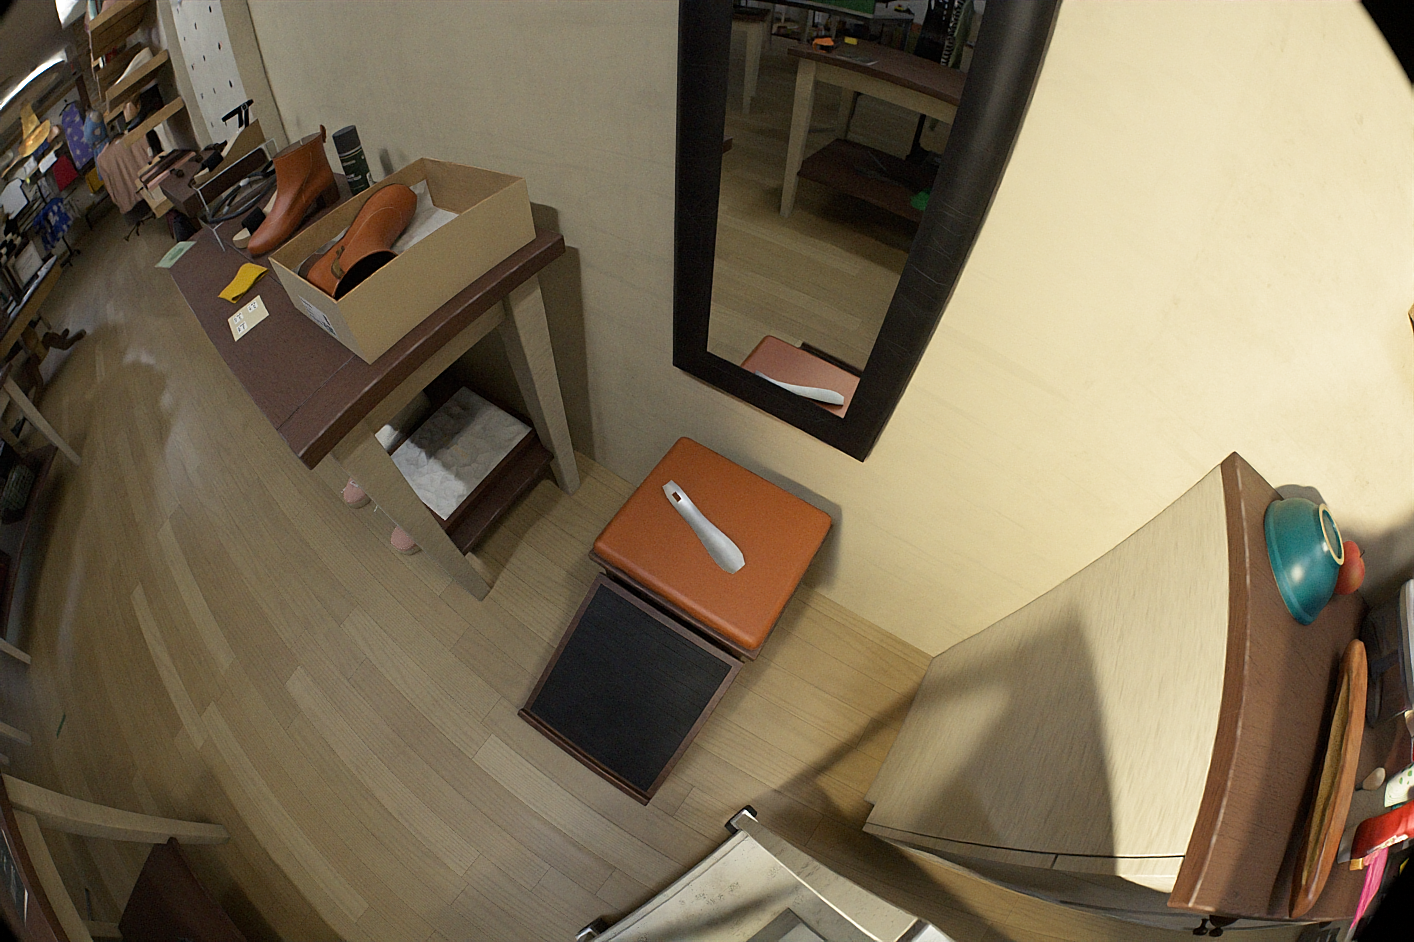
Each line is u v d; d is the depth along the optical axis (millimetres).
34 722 591
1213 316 295
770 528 824
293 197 745
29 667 708
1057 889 480
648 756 822
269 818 780
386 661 1056
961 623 934
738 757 987
